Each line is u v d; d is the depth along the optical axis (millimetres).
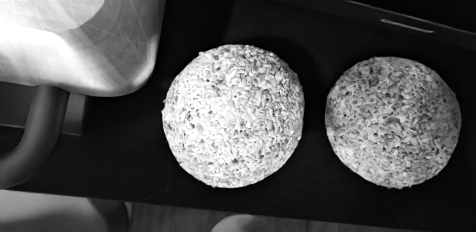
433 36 356
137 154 327
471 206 416
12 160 201
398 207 393
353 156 312
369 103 297
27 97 258
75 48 203
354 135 304
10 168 200
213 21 334
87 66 208
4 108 255
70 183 316
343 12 329
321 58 361
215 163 262
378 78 300
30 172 206
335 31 362
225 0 335
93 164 319
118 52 211
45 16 196
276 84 263
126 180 326
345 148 314
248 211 355
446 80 396
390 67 305
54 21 197
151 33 221
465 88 403
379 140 294
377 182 328
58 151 312
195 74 262
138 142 326
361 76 311
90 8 201
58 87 216
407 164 297
